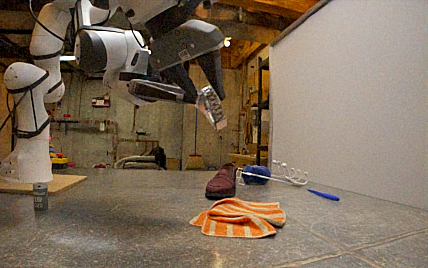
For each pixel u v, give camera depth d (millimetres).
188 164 3972
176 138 4741
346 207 559
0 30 2052
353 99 773
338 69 848
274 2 1735
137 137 4344
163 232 390
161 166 3470
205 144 4109
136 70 491
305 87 1089
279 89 1356
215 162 4149
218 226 423
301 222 457
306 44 1064
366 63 698
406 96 550
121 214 469
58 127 4201
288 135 1247
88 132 4349
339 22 815
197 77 4071
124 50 496
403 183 555
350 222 438
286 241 361
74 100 4273
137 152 4571
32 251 254
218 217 457
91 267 244
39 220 365
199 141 4085
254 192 774
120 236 353
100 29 469
